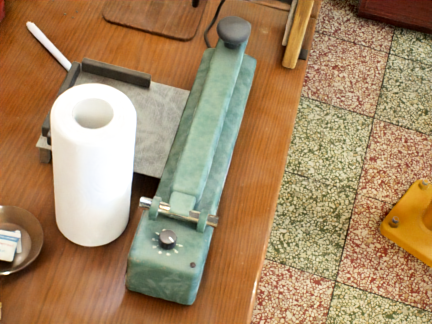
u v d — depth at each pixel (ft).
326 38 8.951
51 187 3.785
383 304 6.991
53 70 4.232
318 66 8.668
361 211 7.568
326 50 8.834
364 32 9.087
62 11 4.507
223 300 3.535
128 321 3.420
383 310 6.955
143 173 3.745
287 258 7.156
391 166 7.945
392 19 9.152
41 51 4.304
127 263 3.334
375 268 7.204
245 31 3.866
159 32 4.464
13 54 4.266
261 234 3.768
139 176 3.885
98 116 3.273
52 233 3.635
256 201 3.879
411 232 7.363
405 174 7.905
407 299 7.050
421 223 7.421
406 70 8.795
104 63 4.038
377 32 9.113
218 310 3.503
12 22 4.408
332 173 7.802
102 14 4.511
